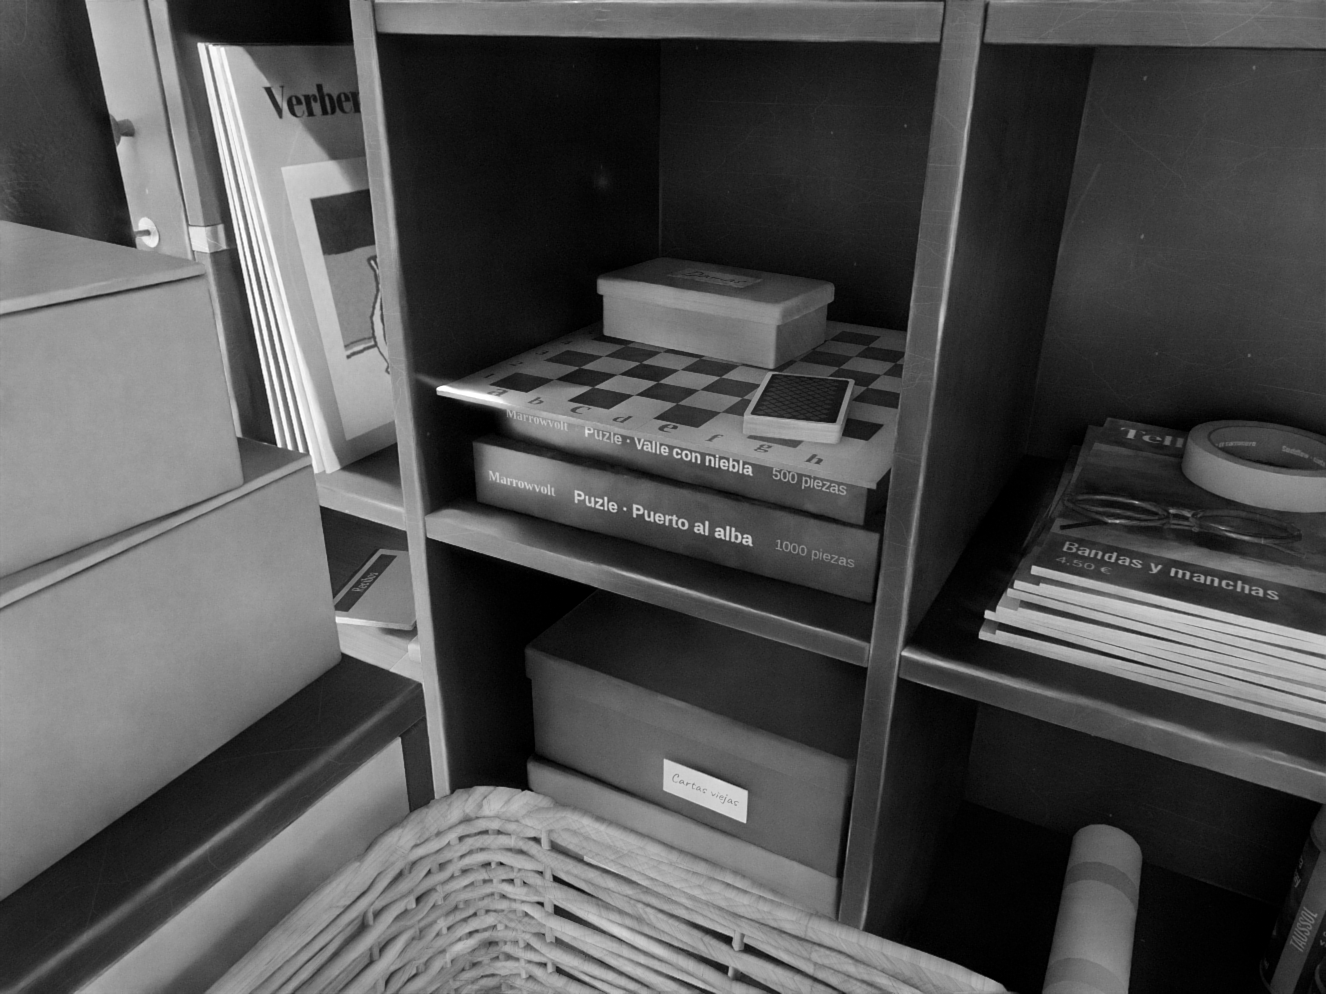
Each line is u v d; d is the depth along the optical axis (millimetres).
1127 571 566
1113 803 948
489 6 563
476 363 760
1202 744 520
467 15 572
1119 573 564
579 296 863
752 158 887
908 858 792
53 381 277
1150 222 756
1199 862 928
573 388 714
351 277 814
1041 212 685
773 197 891
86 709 301
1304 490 631
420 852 365
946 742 839
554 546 703
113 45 719
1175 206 744
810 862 787
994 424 705
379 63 615
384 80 621
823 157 857
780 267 912
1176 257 756
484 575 829
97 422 290
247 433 819
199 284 306
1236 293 746
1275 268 728
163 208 757
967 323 554
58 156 458
